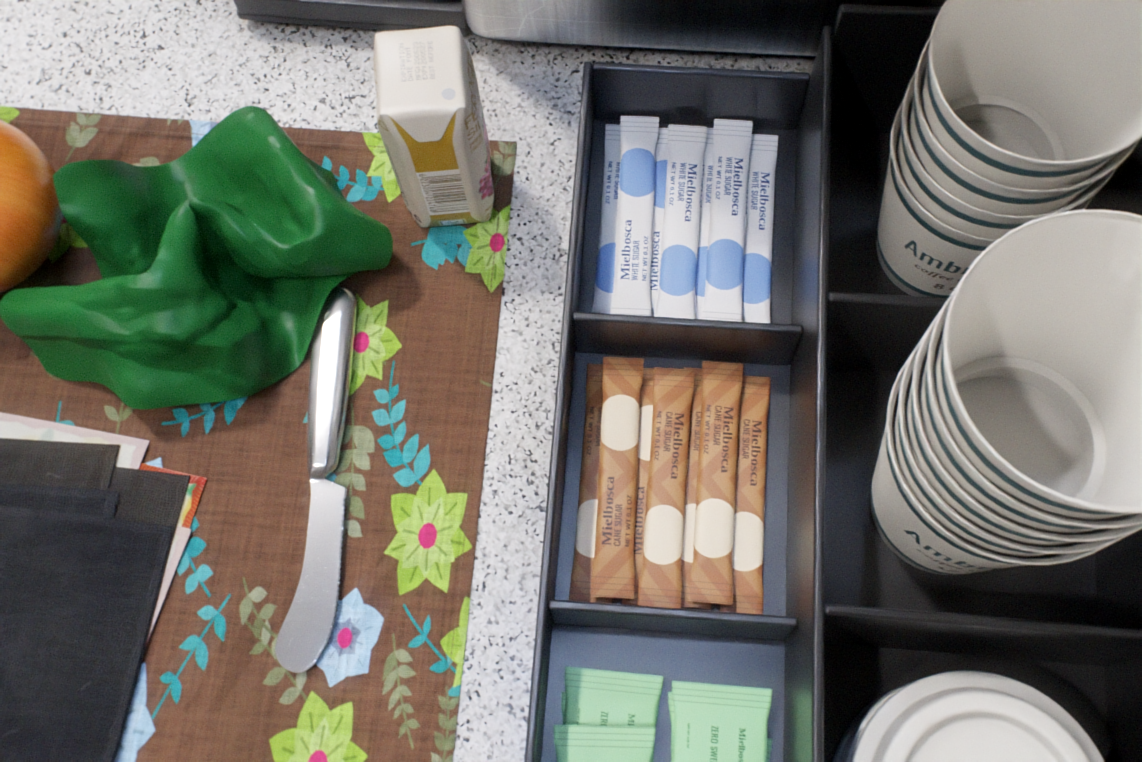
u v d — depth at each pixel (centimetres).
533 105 61.1
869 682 51.6
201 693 52.3
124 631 52.7
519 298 57.9
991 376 46.9
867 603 52.6
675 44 59.2
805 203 54.3
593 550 52.9
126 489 54.7
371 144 60.4
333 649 52.8
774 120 59.0
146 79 61.7
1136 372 42.1
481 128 52.4
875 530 53.6
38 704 51.5
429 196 55.0
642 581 52.1
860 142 59.5
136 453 55.4
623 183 57.7
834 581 52.9
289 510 54.7
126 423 56.1
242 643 53.0
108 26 62.7
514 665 52.6
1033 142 51.8
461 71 50.0
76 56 62.2
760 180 58.3
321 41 62.3
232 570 53.9
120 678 52.2
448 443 55.6
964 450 37.7
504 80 61.5
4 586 53.0
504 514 54.6
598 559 52.2
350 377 56.1
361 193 59.6
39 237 54.2
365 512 54.6
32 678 51.8
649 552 52.2
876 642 50.5
